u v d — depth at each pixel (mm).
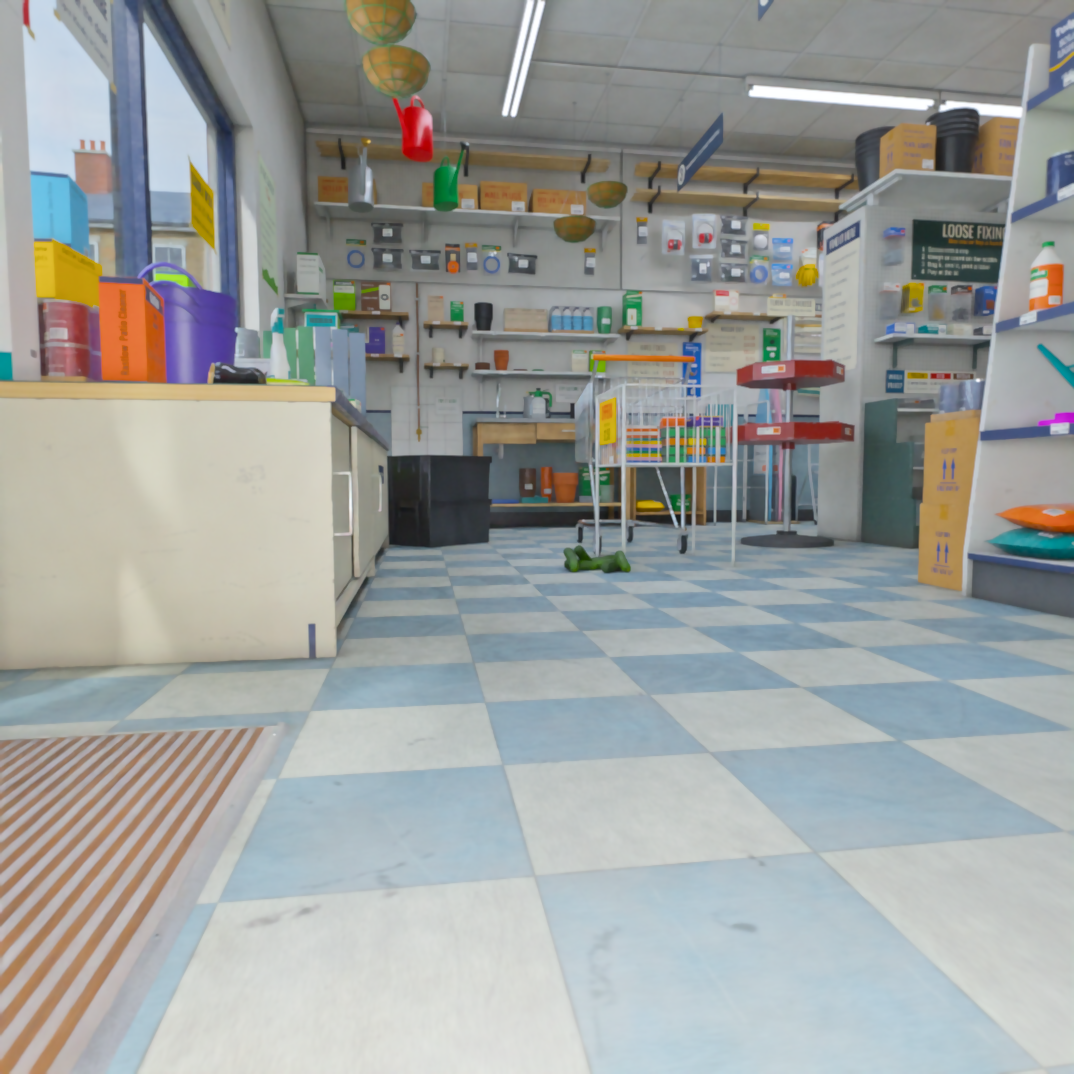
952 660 1653
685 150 6681
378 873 765
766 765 1050
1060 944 645
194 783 983
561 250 6556
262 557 1659
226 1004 575
